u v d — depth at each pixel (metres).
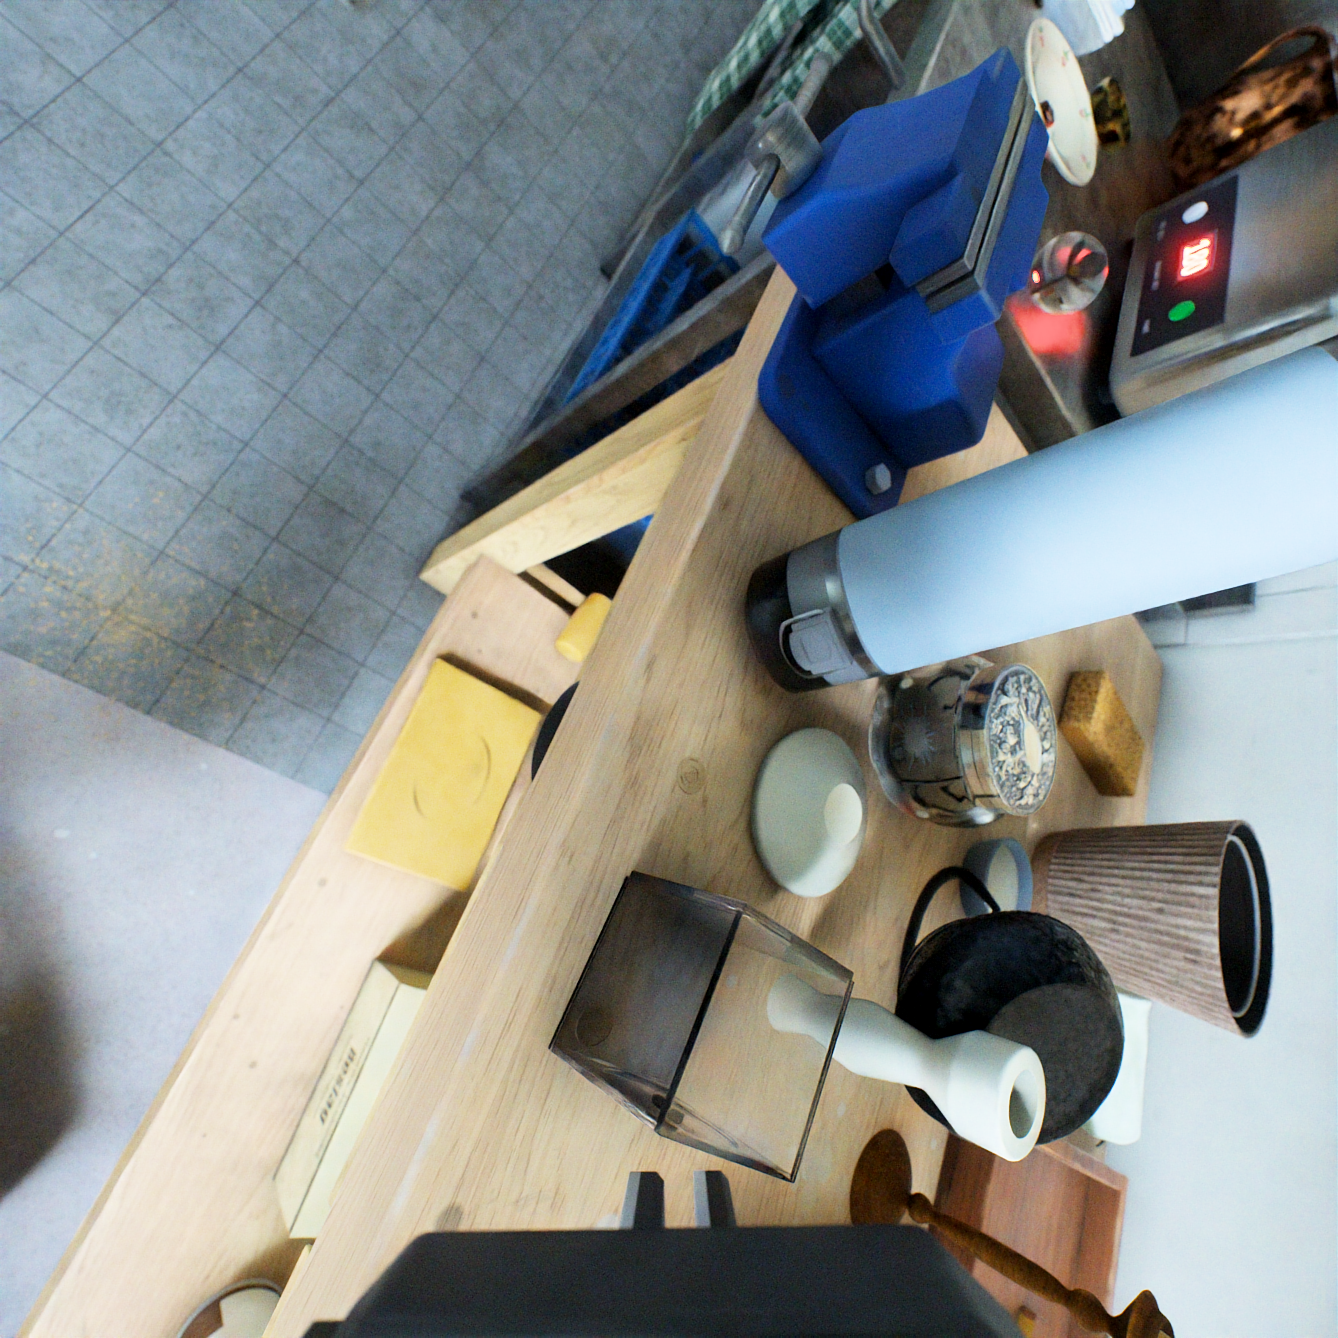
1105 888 0.485
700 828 0.339
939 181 0.295
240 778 0.968
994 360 0.413
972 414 0.392
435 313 1.194
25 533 0.847
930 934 0.363
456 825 0.886
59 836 0.847
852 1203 0.386
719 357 1.238
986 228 0.304
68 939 0.845
